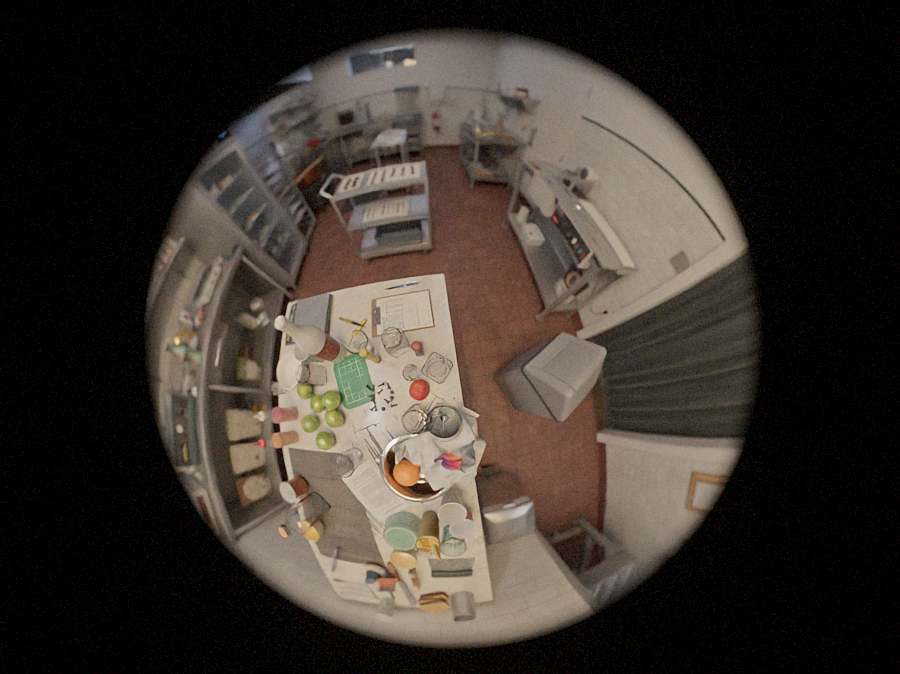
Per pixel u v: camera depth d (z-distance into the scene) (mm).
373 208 1324
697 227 308
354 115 1477
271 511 600
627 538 550
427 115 2068
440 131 2486
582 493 1128
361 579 274
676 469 442
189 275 475
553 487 1167
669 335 758
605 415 1374
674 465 469
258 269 1013
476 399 1399
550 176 1078
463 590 290
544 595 222
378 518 399
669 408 715
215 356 584
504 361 1502
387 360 569
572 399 637
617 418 1252
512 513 684
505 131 1713
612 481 999
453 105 1890
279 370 478
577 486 1157
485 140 1462
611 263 775
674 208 403
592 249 804
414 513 419
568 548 901
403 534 337
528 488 1172
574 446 1286
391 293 641
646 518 492
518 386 1028
